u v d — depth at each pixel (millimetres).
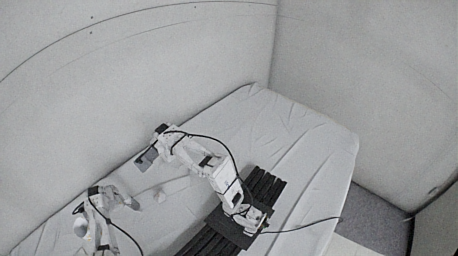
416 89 537
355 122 1023
